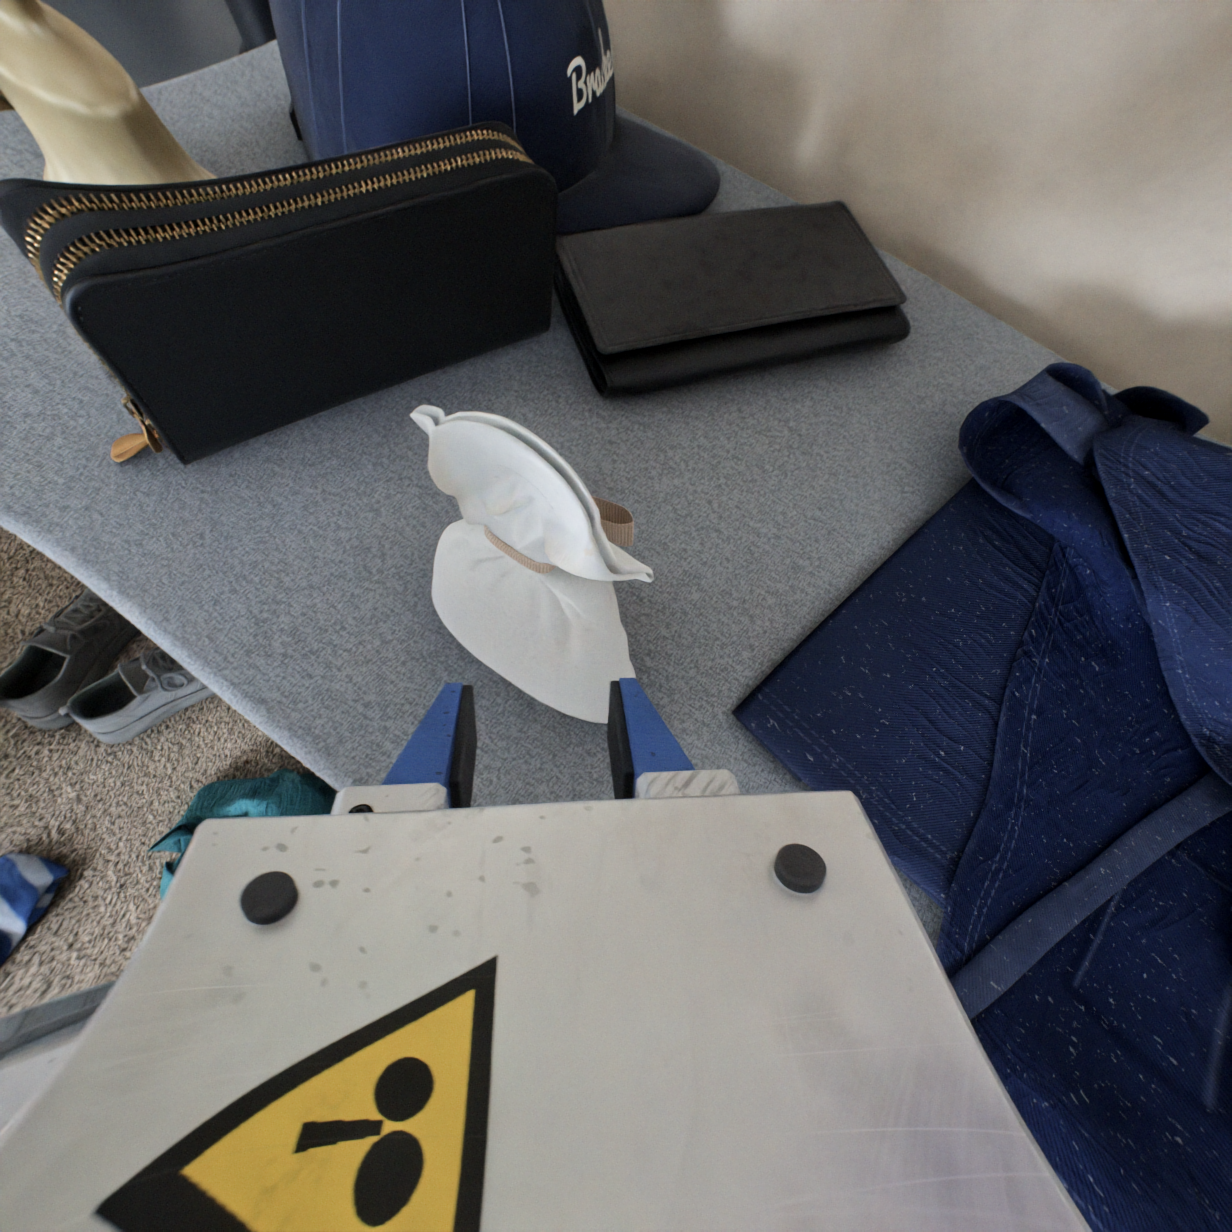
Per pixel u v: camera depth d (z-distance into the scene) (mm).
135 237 225
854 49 405
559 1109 58
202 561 290
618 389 345
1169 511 309
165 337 244
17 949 917
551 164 368
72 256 222
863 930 75
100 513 292
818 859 80
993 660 319
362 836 81
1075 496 313
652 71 478
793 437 365
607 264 358
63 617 1001
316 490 312
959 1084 61
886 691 303
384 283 279
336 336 288
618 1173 54
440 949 70
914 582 328
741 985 69
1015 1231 55
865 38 400
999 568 338
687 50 455
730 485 346
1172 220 389
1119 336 436
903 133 420
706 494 342
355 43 325
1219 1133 249
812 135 450
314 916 72
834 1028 65
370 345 302
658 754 120
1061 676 319
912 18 386
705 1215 53
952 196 430
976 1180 56
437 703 131
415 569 303
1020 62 376
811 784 280
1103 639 331
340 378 308
